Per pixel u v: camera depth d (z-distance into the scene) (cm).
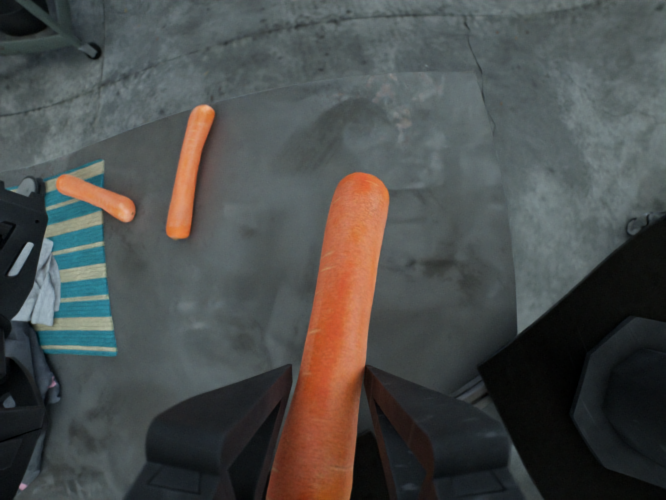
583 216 114.8
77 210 42.9
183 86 131.4
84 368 42.7
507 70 118.9
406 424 7.9
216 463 5.9
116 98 135.1
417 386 10.1
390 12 124.0
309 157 40.1
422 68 122.3
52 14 125.1
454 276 38.3
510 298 37.6
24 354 39.8
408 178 39.0
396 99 39.3
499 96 119.2
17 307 17.8
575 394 32.7
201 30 131.8
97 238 42.3
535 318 116.2
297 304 39.8
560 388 33.0
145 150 42.3
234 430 6.9
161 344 41.4
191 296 41.1
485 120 38.3
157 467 5.8
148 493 5.1
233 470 8.8
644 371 28.8
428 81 39.0
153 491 5.2
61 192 40.7
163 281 41.5
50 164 44.3
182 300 41.2
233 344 40.4
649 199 111.6
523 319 116.7
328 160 39.9
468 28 121.2
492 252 37.9
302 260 39.9
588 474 32.3
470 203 38.3
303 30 127.1
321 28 126.4
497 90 119.3
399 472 8.9
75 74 138.6
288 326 39.9
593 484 32.2
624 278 32.5
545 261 116.3
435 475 5.8
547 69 117.0
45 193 43.8
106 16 137.9
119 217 39.4
